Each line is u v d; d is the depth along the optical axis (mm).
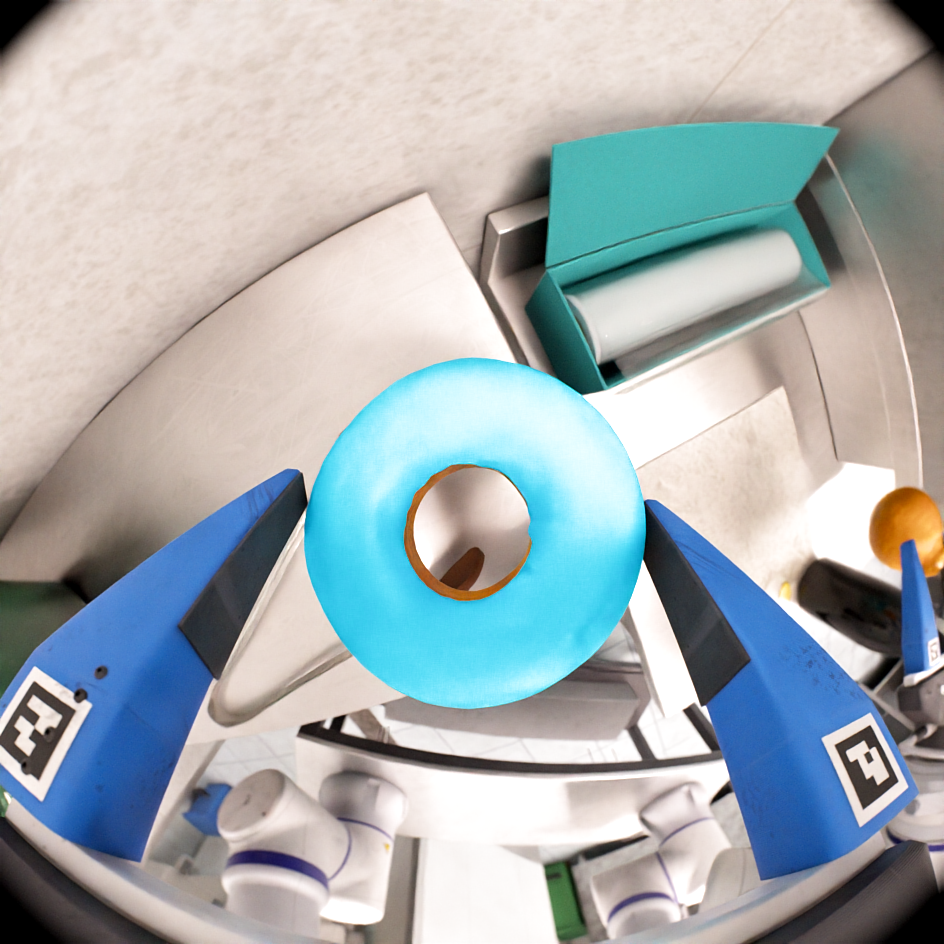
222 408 175
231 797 383
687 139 140
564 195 167
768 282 252
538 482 90
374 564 89
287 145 94
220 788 1359
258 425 178
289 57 58
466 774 594
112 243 82
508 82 101
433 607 90
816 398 342
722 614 59
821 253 251
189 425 176
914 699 97
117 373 156
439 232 167
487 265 285
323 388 176
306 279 168
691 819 539
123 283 104
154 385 171
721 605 61
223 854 1087
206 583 55
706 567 72
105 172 55
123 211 74
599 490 83
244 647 196
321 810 425
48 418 133
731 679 52
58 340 98
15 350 78
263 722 205
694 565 73
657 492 347
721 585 66
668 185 177
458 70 88
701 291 245
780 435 344
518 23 70
